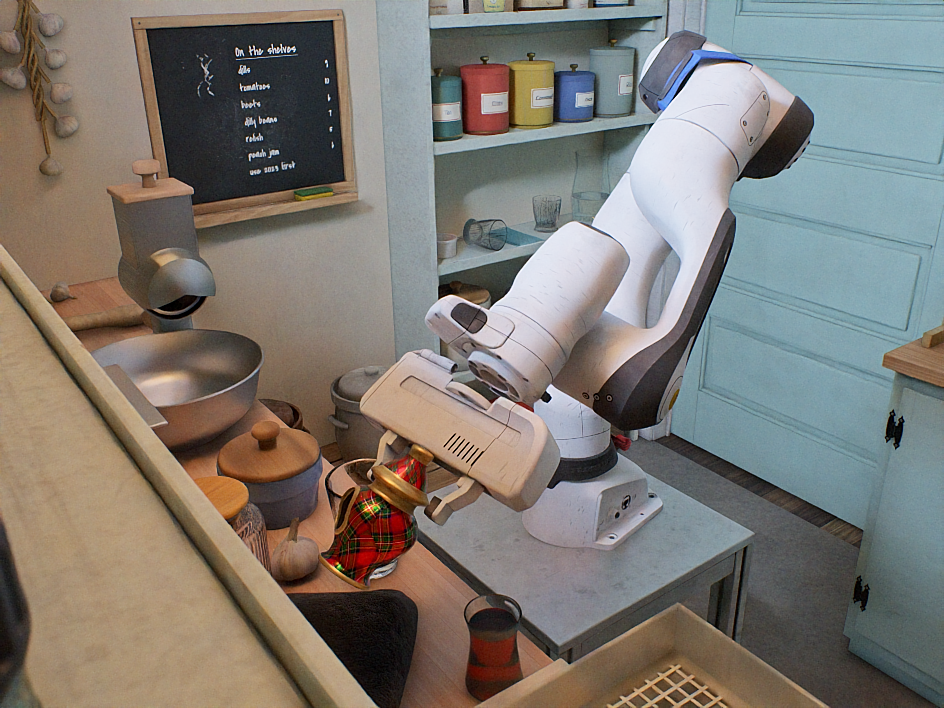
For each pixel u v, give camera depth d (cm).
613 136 278.8
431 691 84.6
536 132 236.7
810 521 261.2
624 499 129.6
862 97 223.0
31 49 178.5
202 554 26.2
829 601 228.0
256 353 136.6
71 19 183.4
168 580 24.9
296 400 246.1
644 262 112.4
